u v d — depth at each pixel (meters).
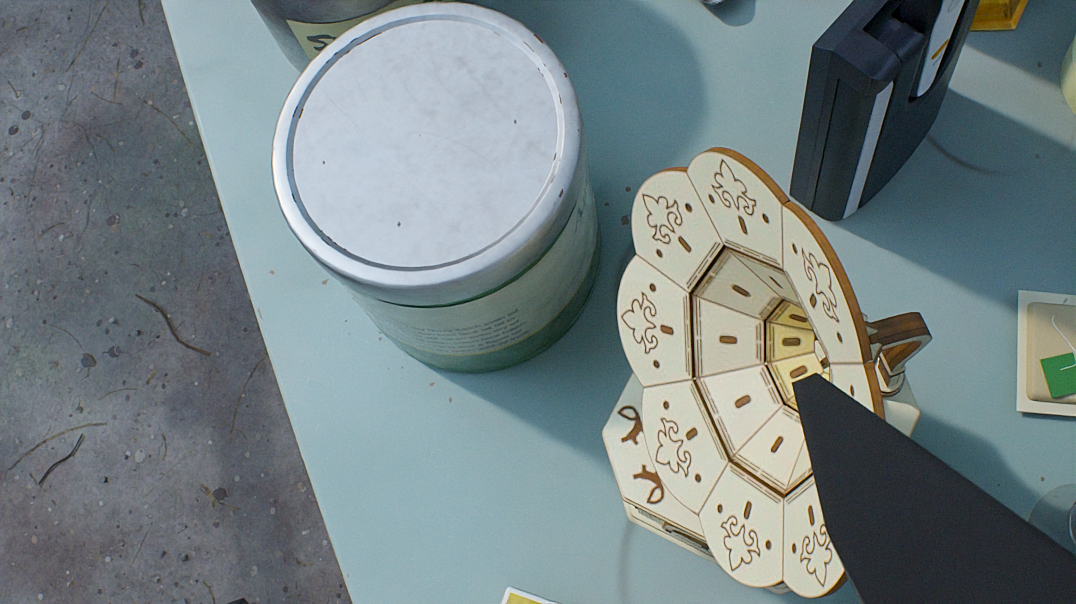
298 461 1.264
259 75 0.543
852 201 0.466
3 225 1.418
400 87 0.404
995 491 0.437
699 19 0.522
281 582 1.222
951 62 0.425
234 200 0.523
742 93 0.507
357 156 0.398
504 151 0.391
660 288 0.359
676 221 0.339
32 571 1.262
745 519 0.339
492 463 0.467
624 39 0.523
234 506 1.257
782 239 0.295
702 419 0.356
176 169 1.408
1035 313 0.450
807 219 0.277
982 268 0.466
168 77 1.456
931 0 0.359
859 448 0.054
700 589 0.440
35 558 1.266
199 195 1.392
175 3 0.565
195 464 1.279
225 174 0.528
